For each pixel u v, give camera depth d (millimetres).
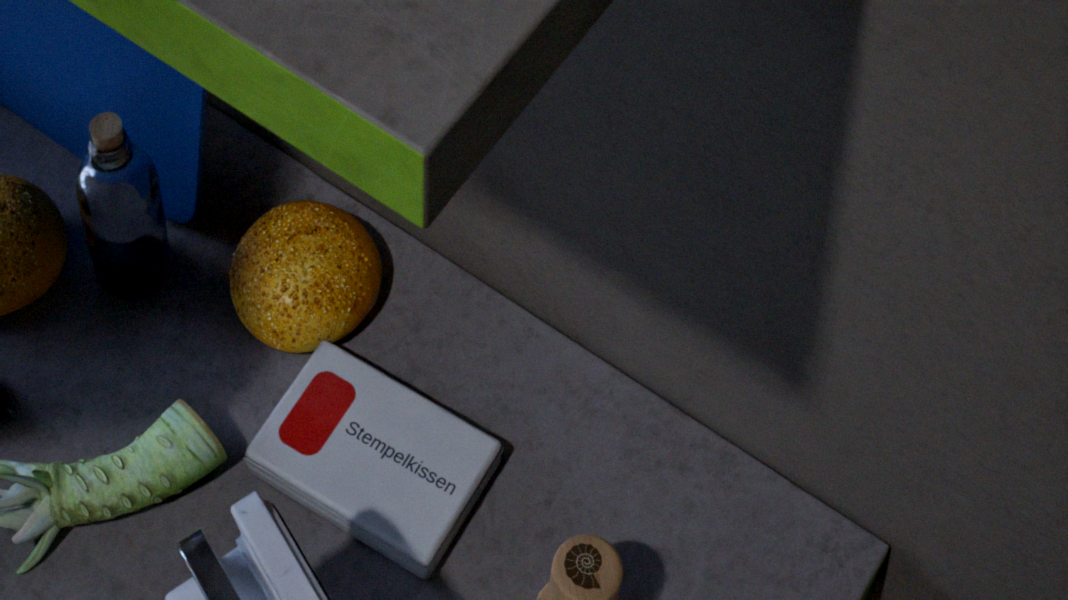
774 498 819
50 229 843
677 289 783
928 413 733
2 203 836
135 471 775
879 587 844
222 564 673
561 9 393
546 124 761
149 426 817
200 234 876
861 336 727
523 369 847
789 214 704
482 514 805
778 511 815
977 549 775
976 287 665
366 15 382
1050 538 738
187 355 839
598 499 813
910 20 597
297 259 827
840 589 796
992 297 663
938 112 617
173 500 798
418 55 377
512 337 856
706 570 797
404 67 375
